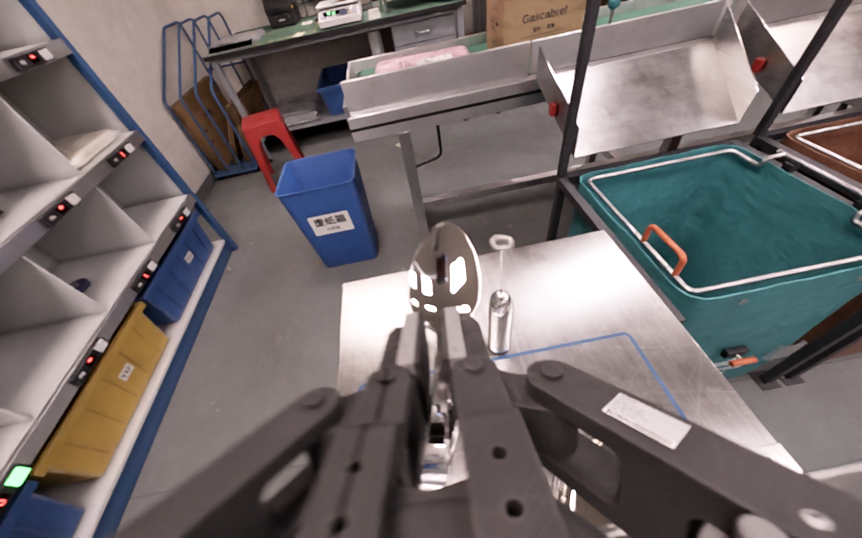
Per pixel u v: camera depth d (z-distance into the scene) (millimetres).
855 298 851
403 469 64
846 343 857
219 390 1320
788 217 849
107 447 1082
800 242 834
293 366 1342
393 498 55
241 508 61
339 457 57
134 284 1219
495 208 1839
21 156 1069
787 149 911
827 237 777
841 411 953
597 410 64
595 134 950
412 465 81
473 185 2026
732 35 921
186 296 1549
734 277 1038
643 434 57
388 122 1036
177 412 1282
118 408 1138
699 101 951
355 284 587
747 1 924
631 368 413
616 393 67
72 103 1304
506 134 2407
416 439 86
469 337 107
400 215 1932
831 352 895
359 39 2819
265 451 67
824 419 946
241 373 1358
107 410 1099
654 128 942
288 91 3037
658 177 1009
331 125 3050
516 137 2353
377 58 1328
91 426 1040
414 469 79
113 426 1112
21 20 1110
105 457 1071
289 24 2435
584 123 960
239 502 60
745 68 892
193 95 2502
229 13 2578
